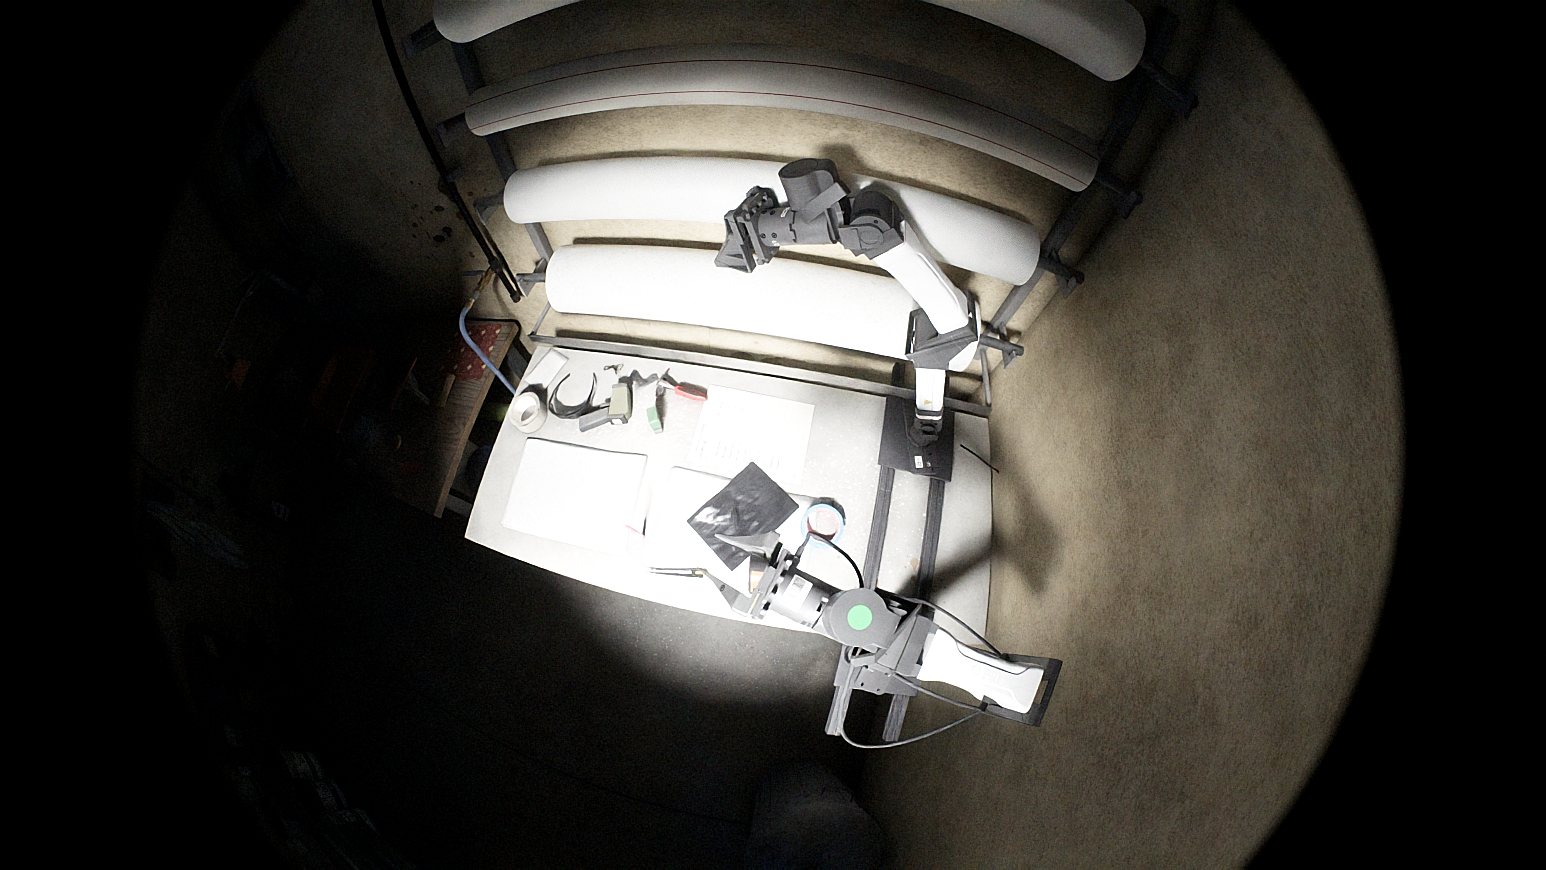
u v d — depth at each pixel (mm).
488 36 349
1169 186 335
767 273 763
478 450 1473
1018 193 578
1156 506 414
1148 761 240
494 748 1270
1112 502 525
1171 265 378
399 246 893
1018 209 610
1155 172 359
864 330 778
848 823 817
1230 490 264
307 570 1447
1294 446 152
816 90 385
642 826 1192
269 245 675
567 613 1592
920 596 822
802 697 1492
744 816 1248
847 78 363
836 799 931
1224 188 208
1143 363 472
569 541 872
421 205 744
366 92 333
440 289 1123
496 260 916
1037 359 844
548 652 1511
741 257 558
